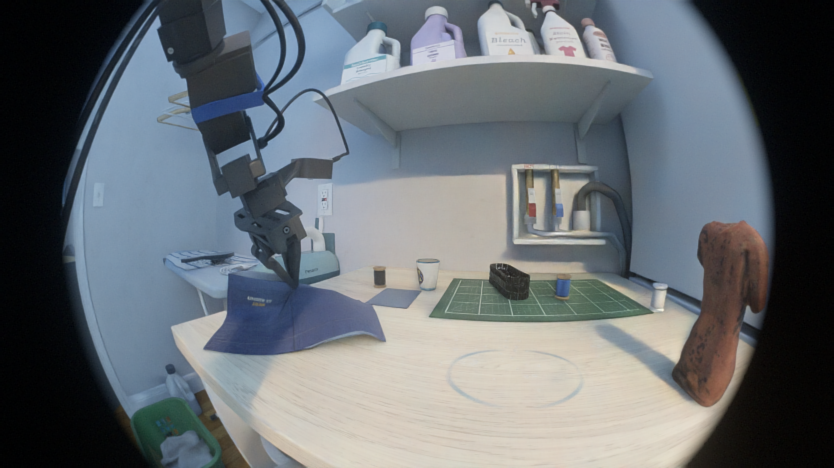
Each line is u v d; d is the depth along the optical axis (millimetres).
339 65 777
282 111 226
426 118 597
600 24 349
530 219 542
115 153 409
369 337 259
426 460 92
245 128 178
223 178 172
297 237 206
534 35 474
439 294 436
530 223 542
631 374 126
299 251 261
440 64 363
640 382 111
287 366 179
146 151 603
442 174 665
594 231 479
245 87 136
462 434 113
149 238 672
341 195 777
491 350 224
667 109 231
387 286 492
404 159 700
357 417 128
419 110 548
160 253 739
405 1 432
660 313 214
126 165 493
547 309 316
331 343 237
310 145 822
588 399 119
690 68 127
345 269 782
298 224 204
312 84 823
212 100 123
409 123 632
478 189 634
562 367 171
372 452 97
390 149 714
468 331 275
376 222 737
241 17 903
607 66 263
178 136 789
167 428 355
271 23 981
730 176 108
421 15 491
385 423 125
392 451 99
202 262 609
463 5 440
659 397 83
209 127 142
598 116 453
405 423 125
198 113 121
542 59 304
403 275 599
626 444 61
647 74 231
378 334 246
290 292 284
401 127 661
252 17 992
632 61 290
